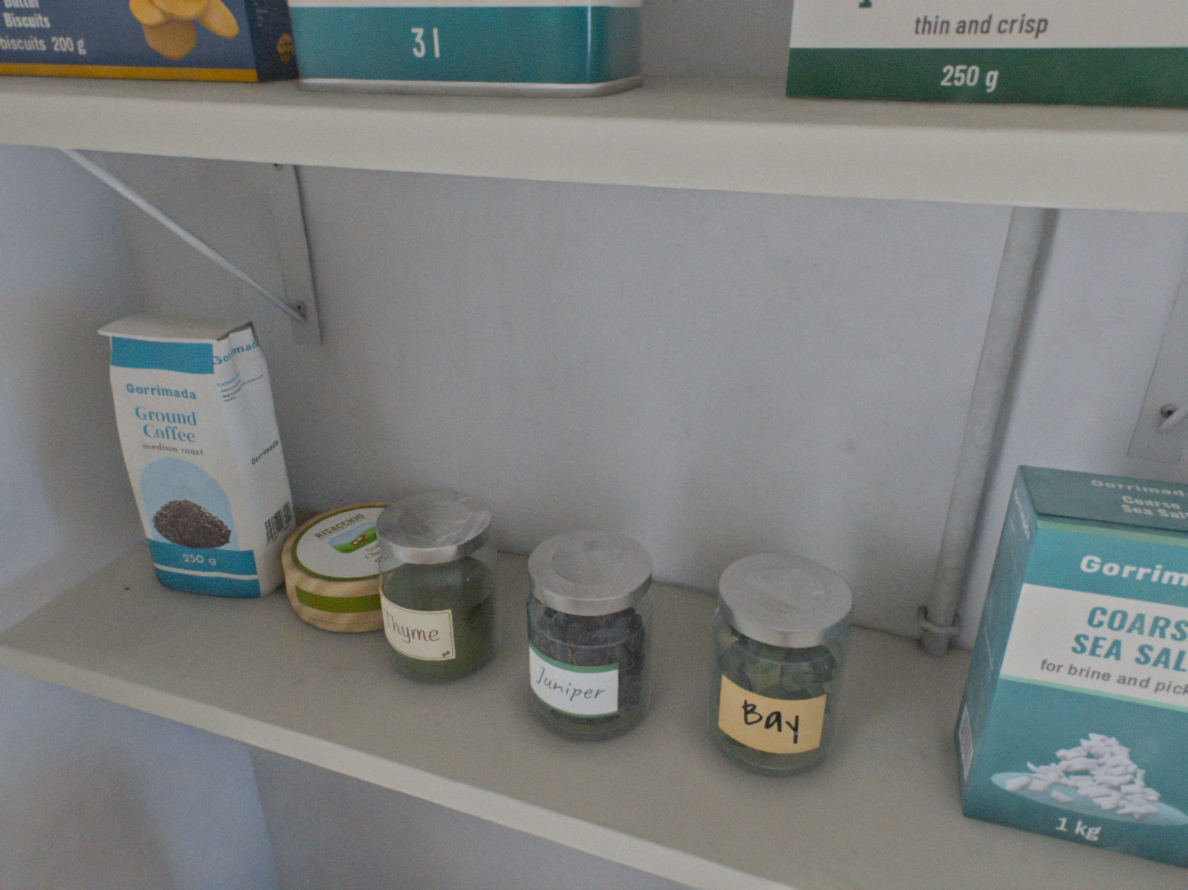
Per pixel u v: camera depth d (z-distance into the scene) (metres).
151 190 0.650
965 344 0.489
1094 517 0.373
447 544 0.493
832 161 0.270
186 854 0.855
